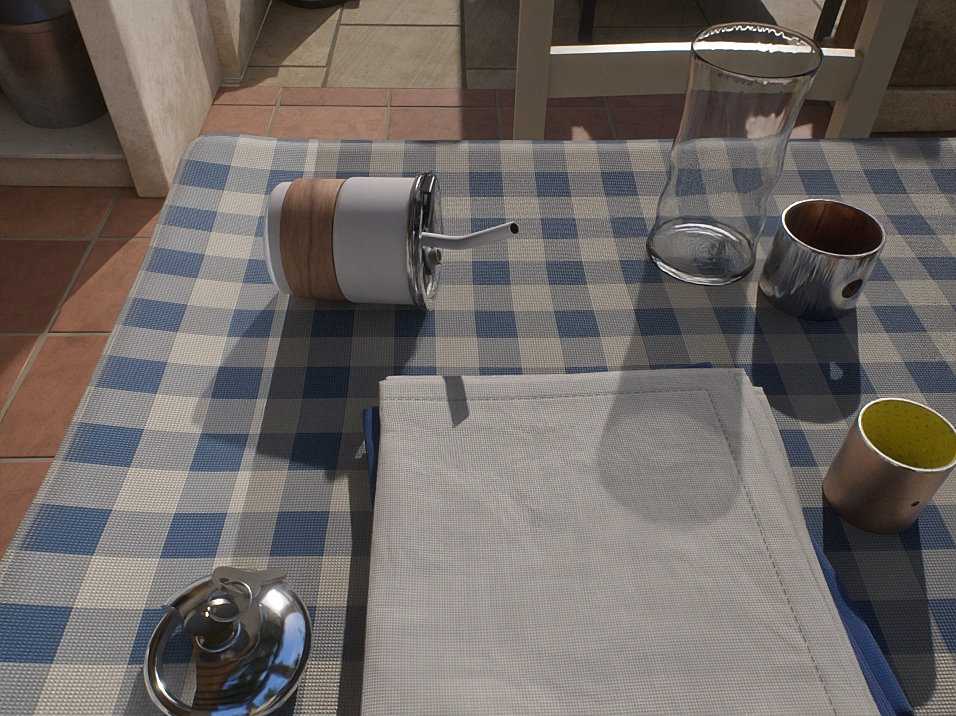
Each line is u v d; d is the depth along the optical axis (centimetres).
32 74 179.4
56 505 37.9
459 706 30.1
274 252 45.4
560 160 60.9
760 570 34.7
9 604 34.4
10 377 147.6
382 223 44.1
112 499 38.7
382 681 30.7
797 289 48.2
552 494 37.3
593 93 89.7
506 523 36.1
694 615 33.1
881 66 86.5
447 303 50.0
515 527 35.9
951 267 53.3
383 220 44.1
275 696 30.8
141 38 171.9
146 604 35.3
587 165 60.6
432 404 41.0
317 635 34.4
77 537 37.0
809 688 31.0
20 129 190.1
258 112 219.1
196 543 37.5
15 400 143.8
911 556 37.7
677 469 38.4
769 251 49.9
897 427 39.0
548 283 51.5
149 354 45.5
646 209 57.5
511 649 31.9
